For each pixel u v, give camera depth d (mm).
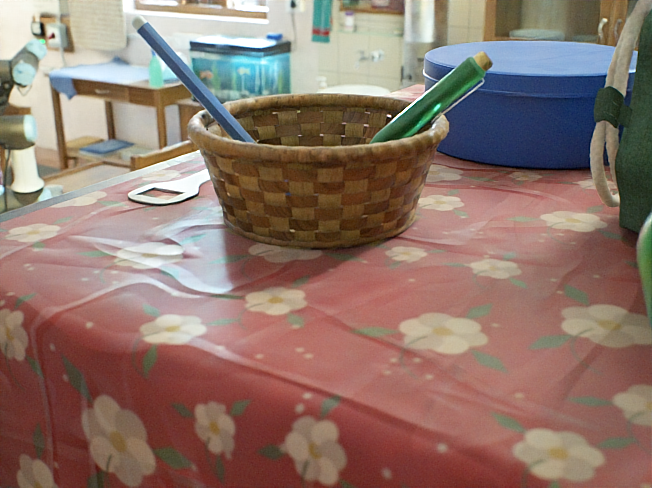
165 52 482
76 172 3505
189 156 699
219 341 354
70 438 385
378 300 387
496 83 578
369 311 378
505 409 302
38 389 390
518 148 588
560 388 317
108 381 360
